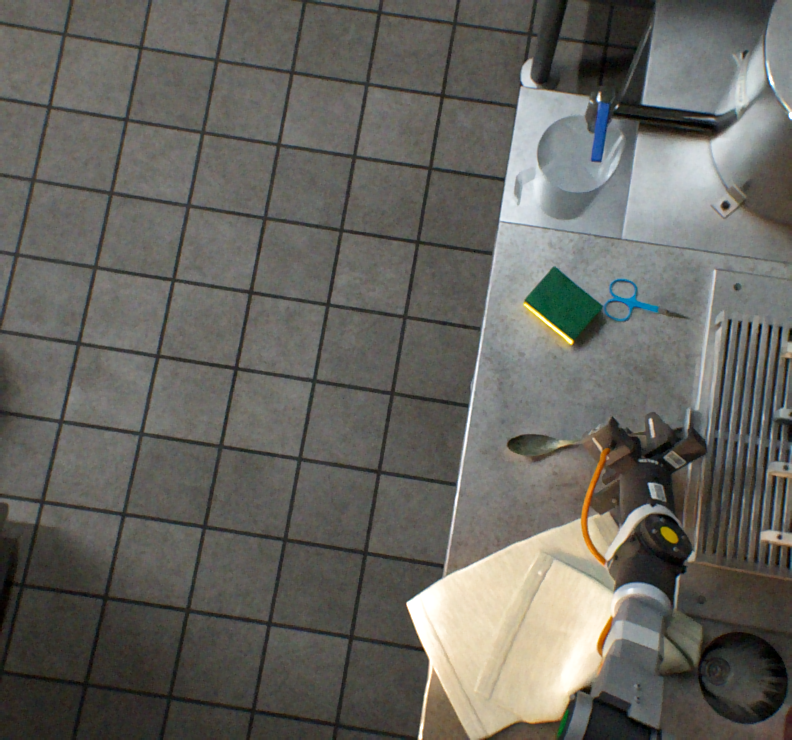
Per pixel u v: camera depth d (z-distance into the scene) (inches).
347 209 97.22
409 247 96.55
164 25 100.39
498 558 56.61
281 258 96.53
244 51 99.89
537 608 56.02
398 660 90.48
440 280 95.99
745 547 56.21
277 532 92.40
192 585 91.75
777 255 70.76
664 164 71.91
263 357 95.01
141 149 98.41
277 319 95.58
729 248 70.88
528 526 57.06
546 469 57.56
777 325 56.91
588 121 72.36
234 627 91.12
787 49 60.27
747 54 66.11
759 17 73.53
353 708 89.90
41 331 95.66
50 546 92.48
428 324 95.32
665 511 49.90
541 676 55.45
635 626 44.92
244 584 91.70
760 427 57.25
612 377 58.36
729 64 73.01
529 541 56.73
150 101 99.17
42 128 98.84
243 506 92.81
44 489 93.31
